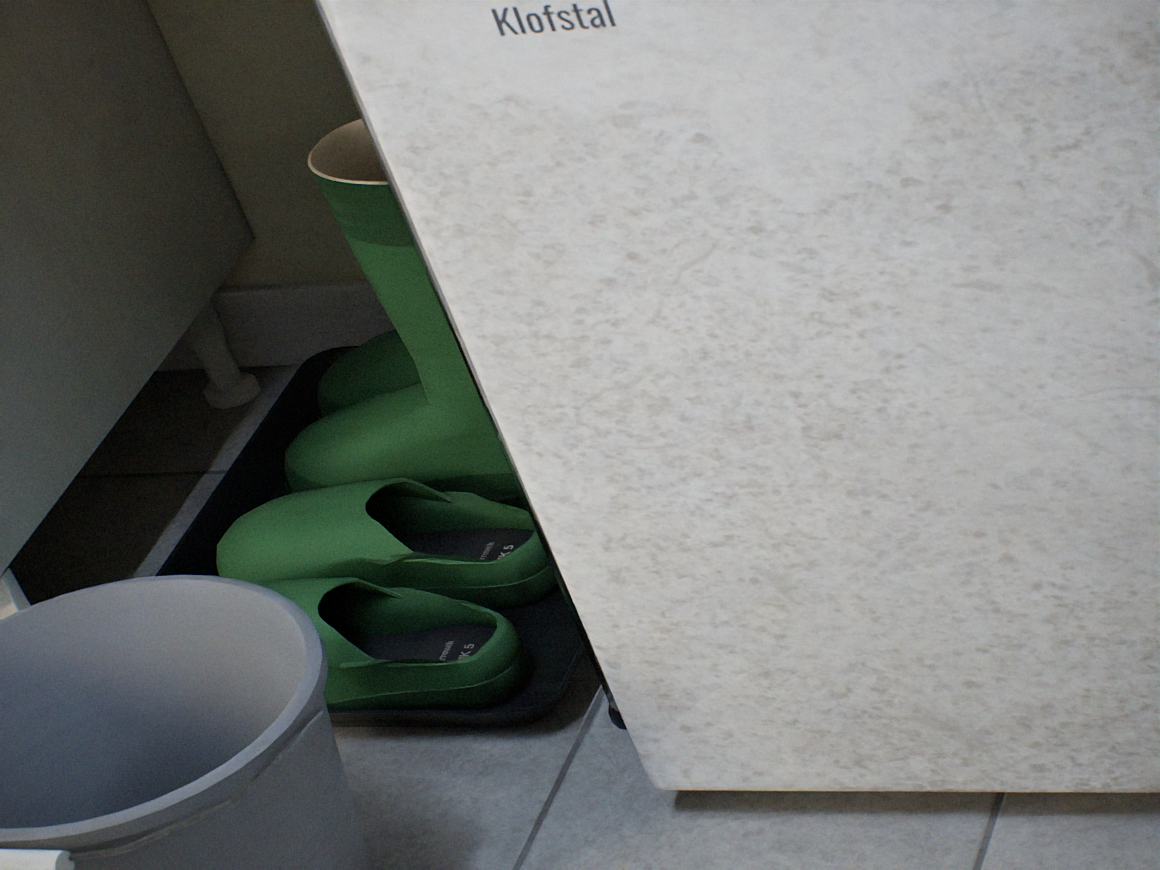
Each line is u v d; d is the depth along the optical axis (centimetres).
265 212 274.3
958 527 190.4
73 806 218.4
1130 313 175.9
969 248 175.7
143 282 258.7
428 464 249.6
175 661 215.9
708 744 209.6
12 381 240.3
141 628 214.7
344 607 239.1
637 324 185.8
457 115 178.5
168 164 263.3
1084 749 200.7
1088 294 175.7
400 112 179.4
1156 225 171.3
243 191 273.2
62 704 216.1
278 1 258.1
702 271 181.8
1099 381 179.8
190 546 255.8
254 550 244.3
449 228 184.5
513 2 172.1
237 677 215.1
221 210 271.1
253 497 263.5
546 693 231.9
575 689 232.1
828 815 213.0
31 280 243.4
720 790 218.0
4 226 240.3
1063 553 189.6
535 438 194.3
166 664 216.1
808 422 187.7
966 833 208.1
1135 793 207.5
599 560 200.2
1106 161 169.3
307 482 255.9
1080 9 163.1
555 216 181.8
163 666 216.2
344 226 234.7
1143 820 205.0
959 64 167.4
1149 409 180.3
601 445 193.3
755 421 188.7
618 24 171.4
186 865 195.3
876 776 207.5
